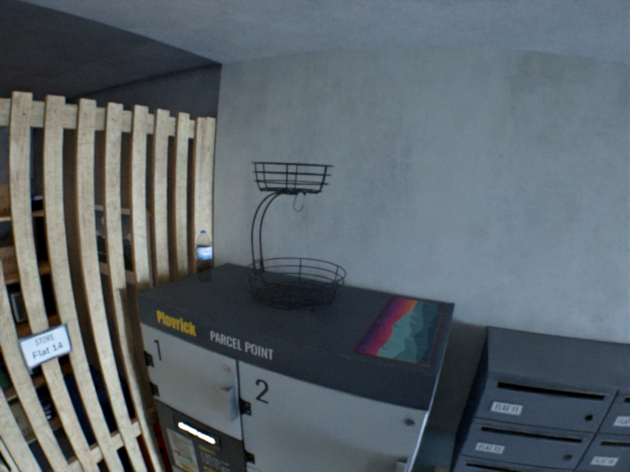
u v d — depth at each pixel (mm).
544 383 719
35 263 715
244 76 1198
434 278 1068
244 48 1052
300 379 765
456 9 669
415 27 810
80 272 1876
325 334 800
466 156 967
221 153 1293
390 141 1045
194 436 979
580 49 729
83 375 862
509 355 829
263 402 820
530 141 886
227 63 1216
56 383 773
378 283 1143
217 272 1211
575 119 821
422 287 1088
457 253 1027
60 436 1878
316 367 736
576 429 696
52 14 618
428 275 1074
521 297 971
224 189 1315
